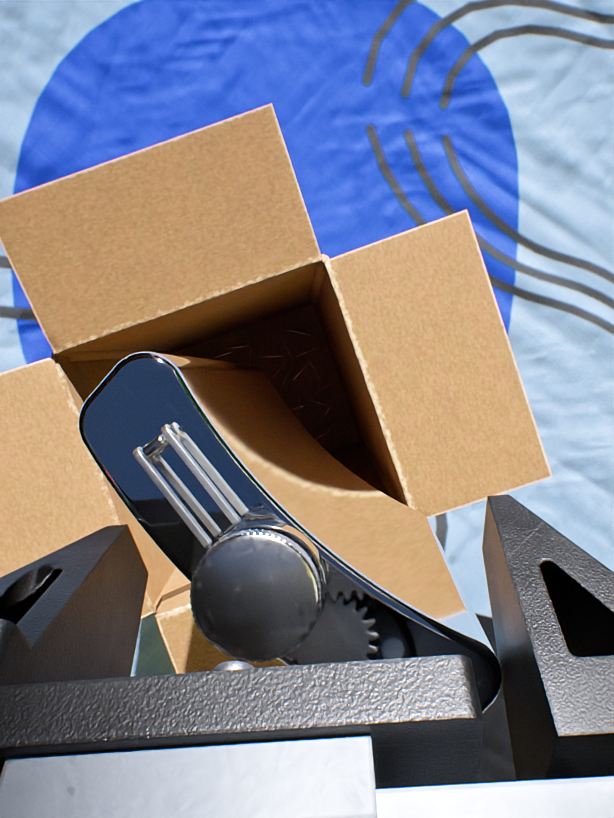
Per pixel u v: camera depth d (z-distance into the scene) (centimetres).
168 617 29.8
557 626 10.5
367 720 7.1
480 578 58.5
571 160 55.4
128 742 7.3
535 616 10.6
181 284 28.3
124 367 12.6
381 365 29.2
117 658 12.0
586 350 56.9
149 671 58.7
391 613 12.6
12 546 28.5
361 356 29.2
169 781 7.1
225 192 27.4
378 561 14.5
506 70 54.7
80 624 10.5
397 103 54.8
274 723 7.2
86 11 53.7
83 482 29.3
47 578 11.3
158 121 54.6
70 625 10.2
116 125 54.5
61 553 12.0
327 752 7.2
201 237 27.8
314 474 18.5
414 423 29.4
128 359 12.7
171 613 29.8
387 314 28.9
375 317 29.0
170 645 29.9
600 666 9.9
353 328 29.1
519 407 29.2
